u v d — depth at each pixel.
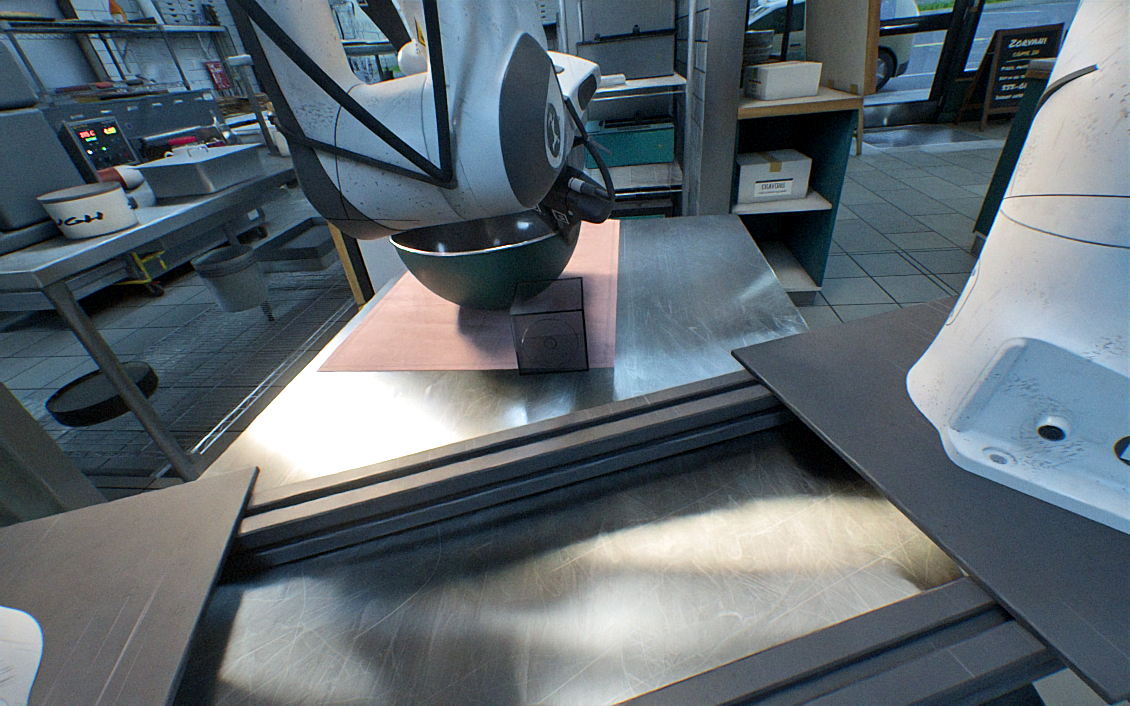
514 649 0.286
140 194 1.696
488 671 0.277
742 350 0.442
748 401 0.393
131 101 3.125
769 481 0.371
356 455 0.443
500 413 0.473
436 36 0.238
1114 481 0.274
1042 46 4.653
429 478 0.355
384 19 0.526
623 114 2.959
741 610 0.292
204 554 0.310
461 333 0.615
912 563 0.306
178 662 0.253
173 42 5.080
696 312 0.603
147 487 1.727
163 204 1.507
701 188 2.036
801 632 0.278
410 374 0.548
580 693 0.263
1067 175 0.251
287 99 0.288
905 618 0.242
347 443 0.458
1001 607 0.248
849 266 2.655
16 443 1.083
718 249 0.765
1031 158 0.271
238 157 1.670
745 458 0.393
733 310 0.598
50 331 2.998
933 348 0.359
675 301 0.633
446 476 0.355
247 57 2.039
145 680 0.247
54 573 0.309
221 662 0.297
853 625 0.241
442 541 0.355
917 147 4.672
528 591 0.316
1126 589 0.237
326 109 0.294
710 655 0.273
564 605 0.305
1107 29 0.241
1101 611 0.230
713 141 1.934
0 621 0.259
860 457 0.323
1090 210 0.246
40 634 0.272
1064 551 0.256
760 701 0.224
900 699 0.214
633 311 0.621
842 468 0.375
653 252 0.781
